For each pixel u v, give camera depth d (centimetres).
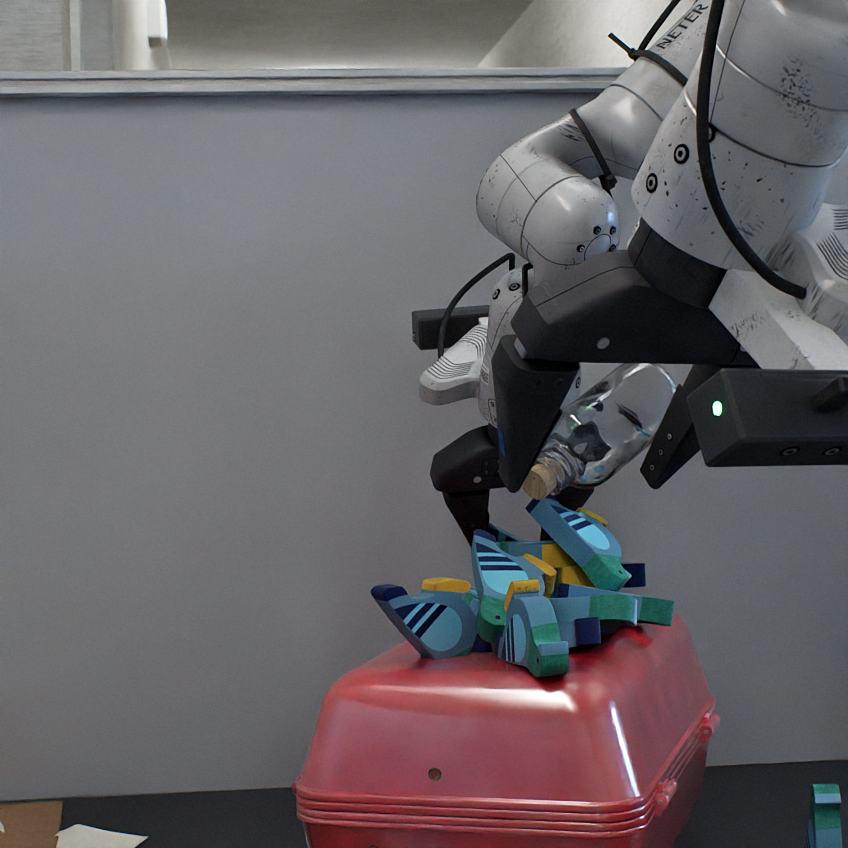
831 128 73.0
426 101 167.3
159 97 164.7
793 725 173.1
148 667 166.3
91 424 165.0
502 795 115.2
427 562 168.8
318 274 166.8
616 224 126.1
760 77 71.9
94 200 164.4
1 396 164.1
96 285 164.6
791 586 172.6
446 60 840.2
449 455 141.1
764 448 69.1
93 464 165.1
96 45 361.0
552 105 168.6
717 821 152.1
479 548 128.6
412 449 168.3
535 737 114.9
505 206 126.8
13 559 164.6
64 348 164.5
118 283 164.9
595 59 591.7
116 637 165.9
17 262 163.8
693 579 171.6
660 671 131.9
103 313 164.8
